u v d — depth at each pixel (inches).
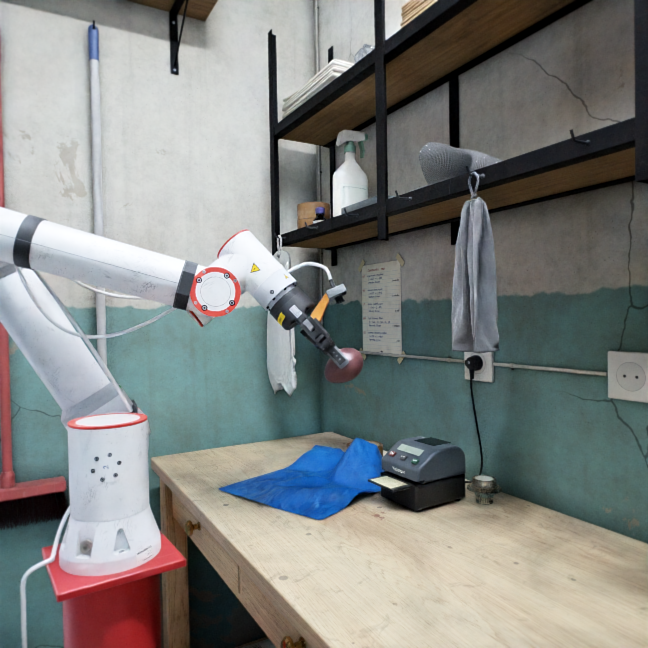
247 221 67.99
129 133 60.72
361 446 51.05
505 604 28.02
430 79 49.92
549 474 41.78
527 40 42.55
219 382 66.31
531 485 43.29
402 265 56.93
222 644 66.79
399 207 43.57
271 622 34.49
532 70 42.21
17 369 55.37
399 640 25.09
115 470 30.78
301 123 60.37
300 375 72.00
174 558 31.95
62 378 35.31
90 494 30.51
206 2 61.00
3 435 53.23
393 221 49.83
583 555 33.49
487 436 47.26
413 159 55.10
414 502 41.13
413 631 25.78
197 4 61.35
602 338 37.70
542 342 42.04
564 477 40.63
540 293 42.09
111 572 30.13
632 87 35.43
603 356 37.67
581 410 39.26
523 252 43.40
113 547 30.39
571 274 39.69
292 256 71.24
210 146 65.48
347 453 50.66
